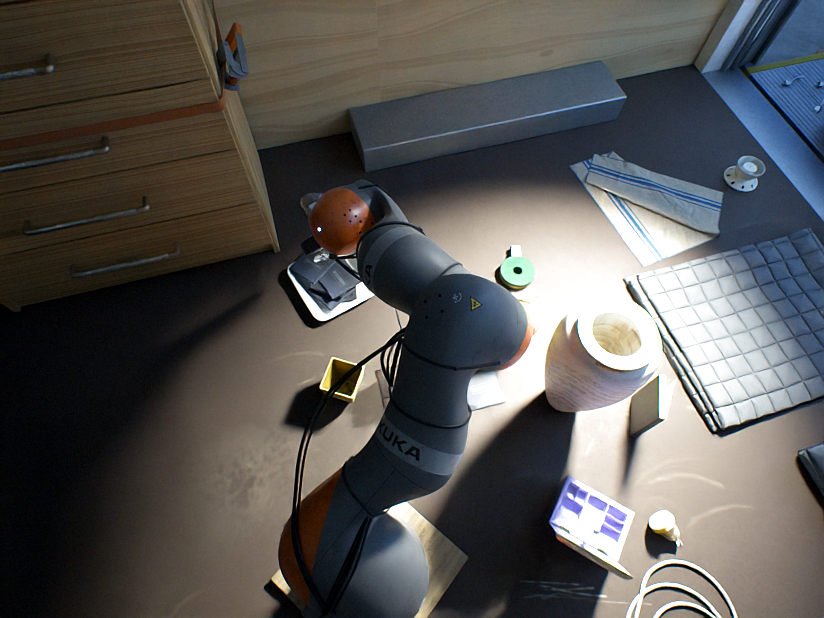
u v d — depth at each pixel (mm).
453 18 1510
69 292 1426
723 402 1307
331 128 1725
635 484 1239
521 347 760
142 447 1249
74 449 1243
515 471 1246
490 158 1721
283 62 1470
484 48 1632
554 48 1714
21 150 986
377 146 1598
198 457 1241
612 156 1732
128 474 1219
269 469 1233
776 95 1906
